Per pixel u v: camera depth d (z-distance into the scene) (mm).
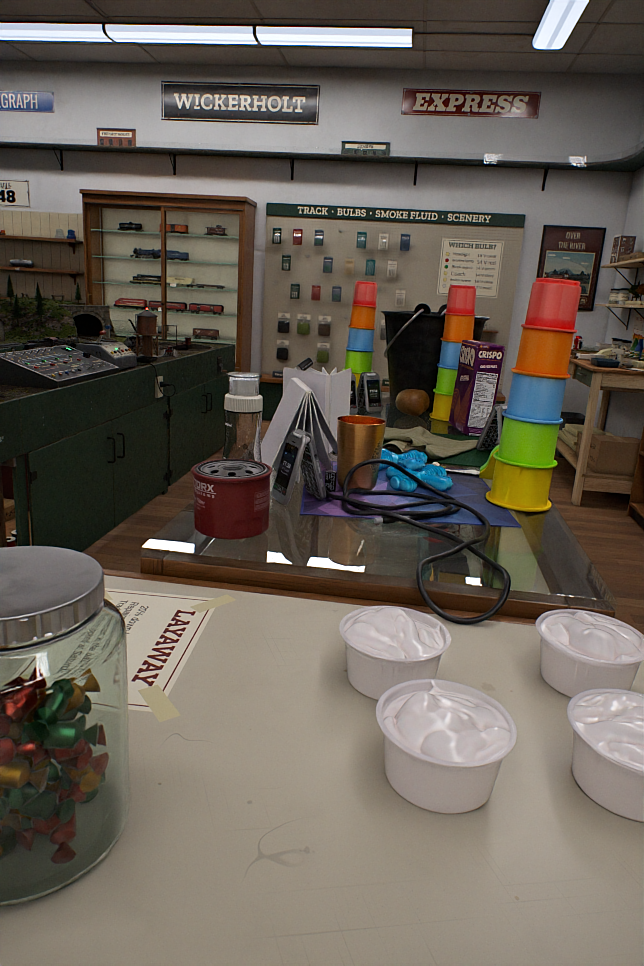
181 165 6345
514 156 5929
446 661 642
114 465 3292
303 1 4631
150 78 6182
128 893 378
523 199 6009
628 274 5700
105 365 3228
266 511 840
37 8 5043
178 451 4203
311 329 6546
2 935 350
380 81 5922
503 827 443
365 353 2050
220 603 729
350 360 2062
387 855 415
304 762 492
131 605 713
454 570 1123
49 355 3030
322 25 5028
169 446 4047
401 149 6042
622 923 379
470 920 375
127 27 5211
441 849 422
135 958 342
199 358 4446
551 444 1004
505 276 6170
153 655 620
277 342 6577
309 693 577
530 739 534
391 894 388
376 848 420
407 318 1798
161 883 386
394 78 5900
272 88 6056
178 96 6185
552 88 5751
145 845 411
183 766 481
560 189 5946
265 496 831
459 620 714
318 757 499
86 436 2976
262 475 814
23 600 349
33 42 5790
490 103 5843
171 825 428
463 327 1675
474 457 1341
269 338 6627
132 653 621
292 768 485
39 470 2618
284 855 410
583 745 471
